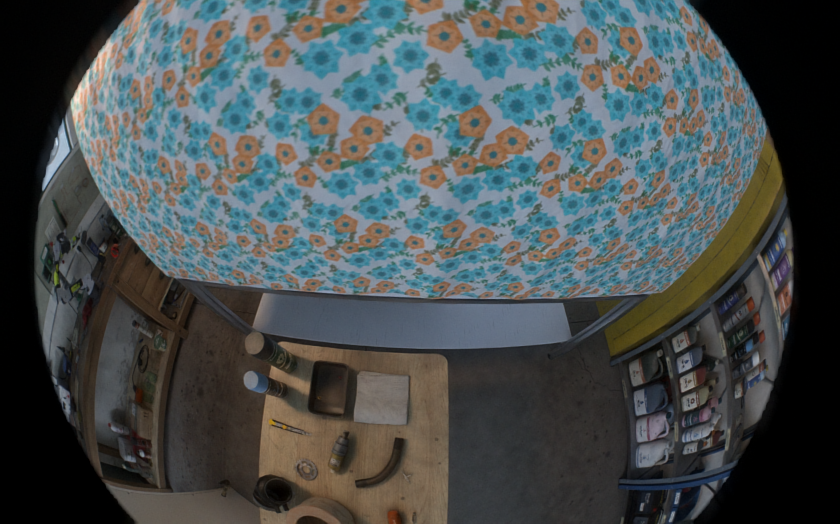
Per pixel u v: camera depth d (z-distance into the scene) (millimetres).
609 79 145
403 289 533
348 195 324
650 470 542
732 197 163
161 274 1002
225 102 182
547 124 215
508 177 288
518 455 953
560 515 631
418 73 184
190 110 171
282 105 202
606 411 1028
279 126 223
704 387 385
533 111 207
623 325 1169
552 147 239
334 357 649
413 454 492
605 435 923
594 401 1089
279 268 476
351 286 518
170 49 79
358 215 356
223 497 516
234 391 1085
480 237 391
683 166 193
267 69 161
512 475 879
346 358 650
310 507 310
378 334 1168
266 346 467
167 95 133
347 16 132
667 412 620
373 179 303
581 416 1043
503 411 1124
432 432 531
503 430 1055
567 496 714
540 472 864
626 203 284
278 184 301
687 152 169
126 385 674
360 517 362
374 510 381
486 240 394
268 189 307
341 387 594
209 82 150
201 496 386
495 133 241
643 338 971
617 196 280
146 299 849
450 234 374
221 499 486
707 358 486
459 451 996
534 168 267
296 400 559
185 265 476
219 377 1118
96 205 485
